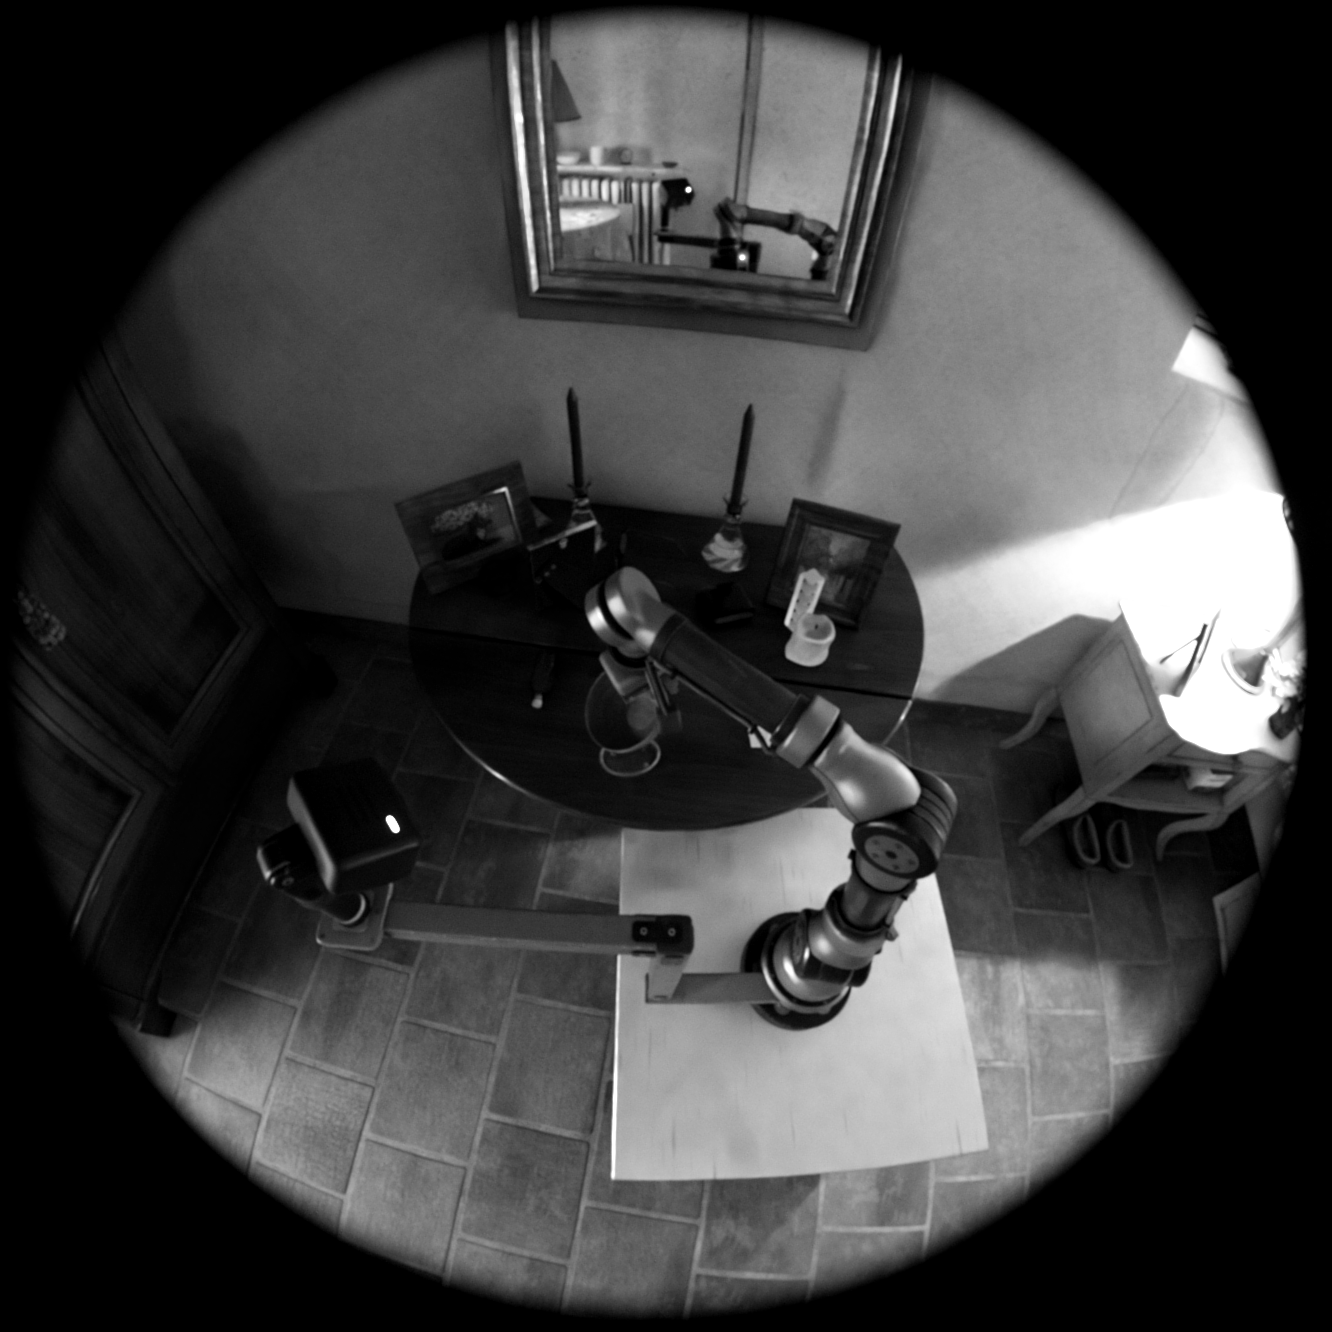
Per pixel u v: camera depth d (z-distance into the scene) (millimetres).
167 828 1206
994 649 1509
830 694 992
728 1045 807
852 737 461
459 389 1156
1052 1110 1149
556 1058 1240
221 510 1551
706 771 899
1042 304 844
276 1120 1110
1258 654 1072
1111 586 1268
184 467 1135
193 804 1285
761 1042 809
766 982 783
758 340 990
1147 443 981
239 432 1315
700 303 906
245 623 1405
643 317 962
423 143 795
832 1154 718
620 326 1008
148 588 1104
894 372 991
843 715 966
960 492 1158
